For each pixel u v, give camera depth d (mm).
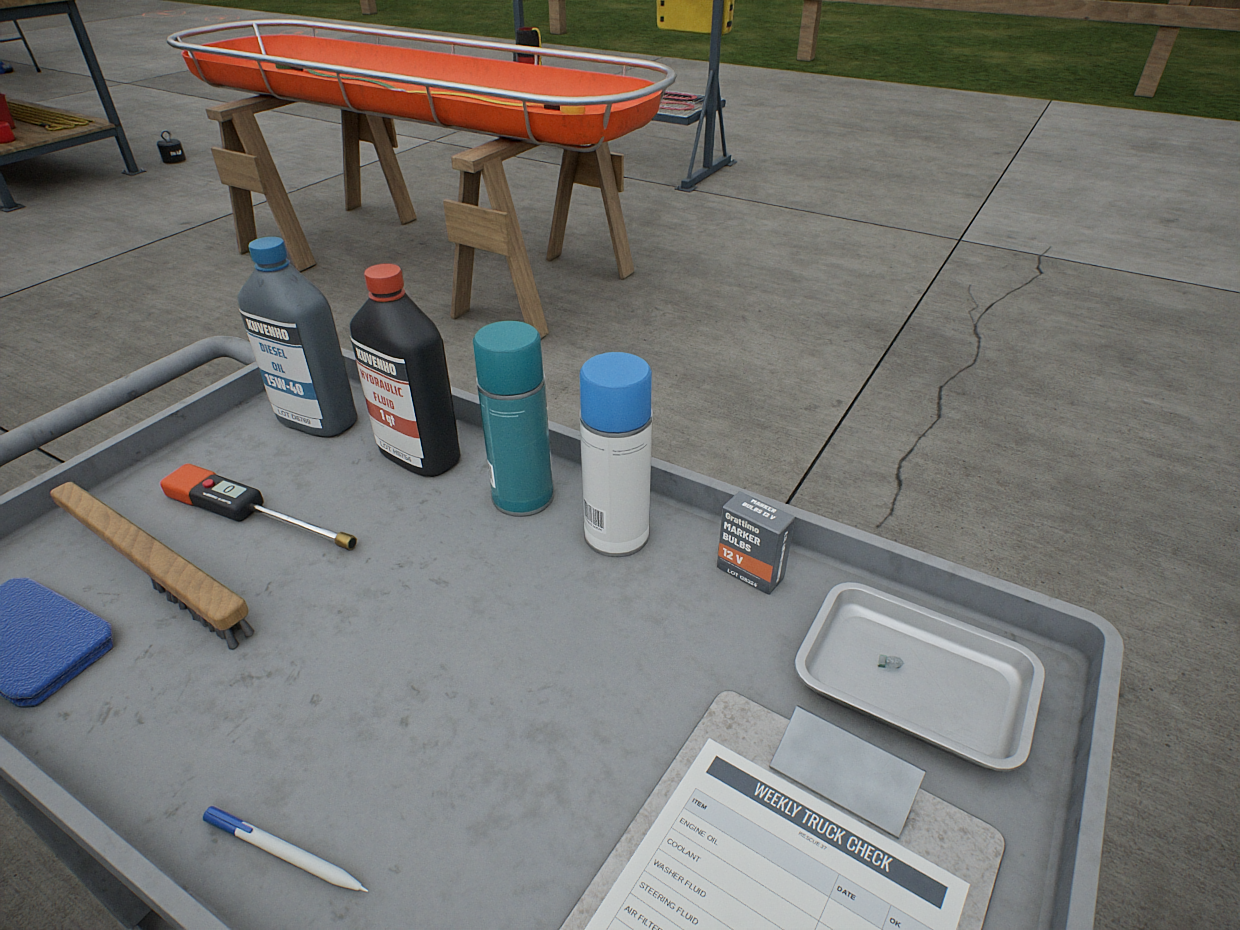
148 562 712
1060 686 655
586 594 739
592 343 2759
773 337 2790
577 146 2464
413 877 533
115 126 4121
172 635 701
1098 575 1859
